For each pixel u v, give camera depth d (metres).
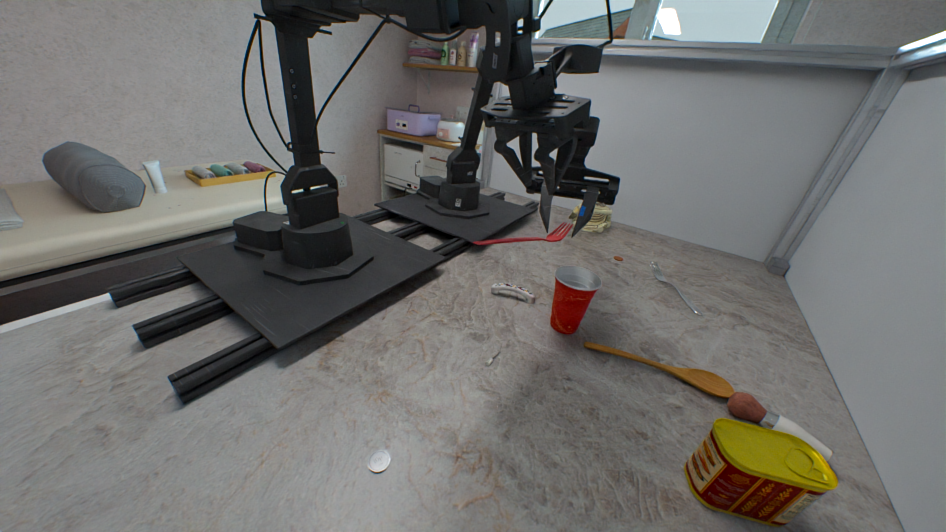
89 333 0.470
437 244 0.855
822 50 0.729
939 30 1.155
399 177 2.477
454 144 2.061
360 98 2.217
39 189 1.102
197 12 1.404
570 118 0.318
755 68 0.829
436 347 0.516
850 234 0.655
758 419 0.423
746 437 0.330
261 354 0.453
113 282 1.487
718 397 0.478
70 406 0.370
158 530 0.279
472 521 0.310
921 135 0.559
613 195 0.528
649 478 0.362
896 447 0.380
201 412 0.381
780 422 0.410
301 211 0.575
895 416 0.398
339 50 1.982
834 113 0.777
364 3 0.371
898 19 1.200
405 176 2.436
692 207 1.017
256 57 1.643
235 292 0.534
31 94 1.122
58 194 1.079
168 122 1.454
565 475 0.357
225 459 0.338
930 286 0.424
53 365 0.415
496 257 0.820
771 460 0.309
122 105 1.317
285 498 0.312
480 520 0.312
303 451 0.353
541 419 0.418
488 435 0.391
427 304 0.616
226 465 0.333
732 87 0.867
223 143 1.657
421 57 2.273
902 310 0.453
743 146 0.896
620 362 0.525
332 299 0.542
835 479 0.295
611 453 0.385
